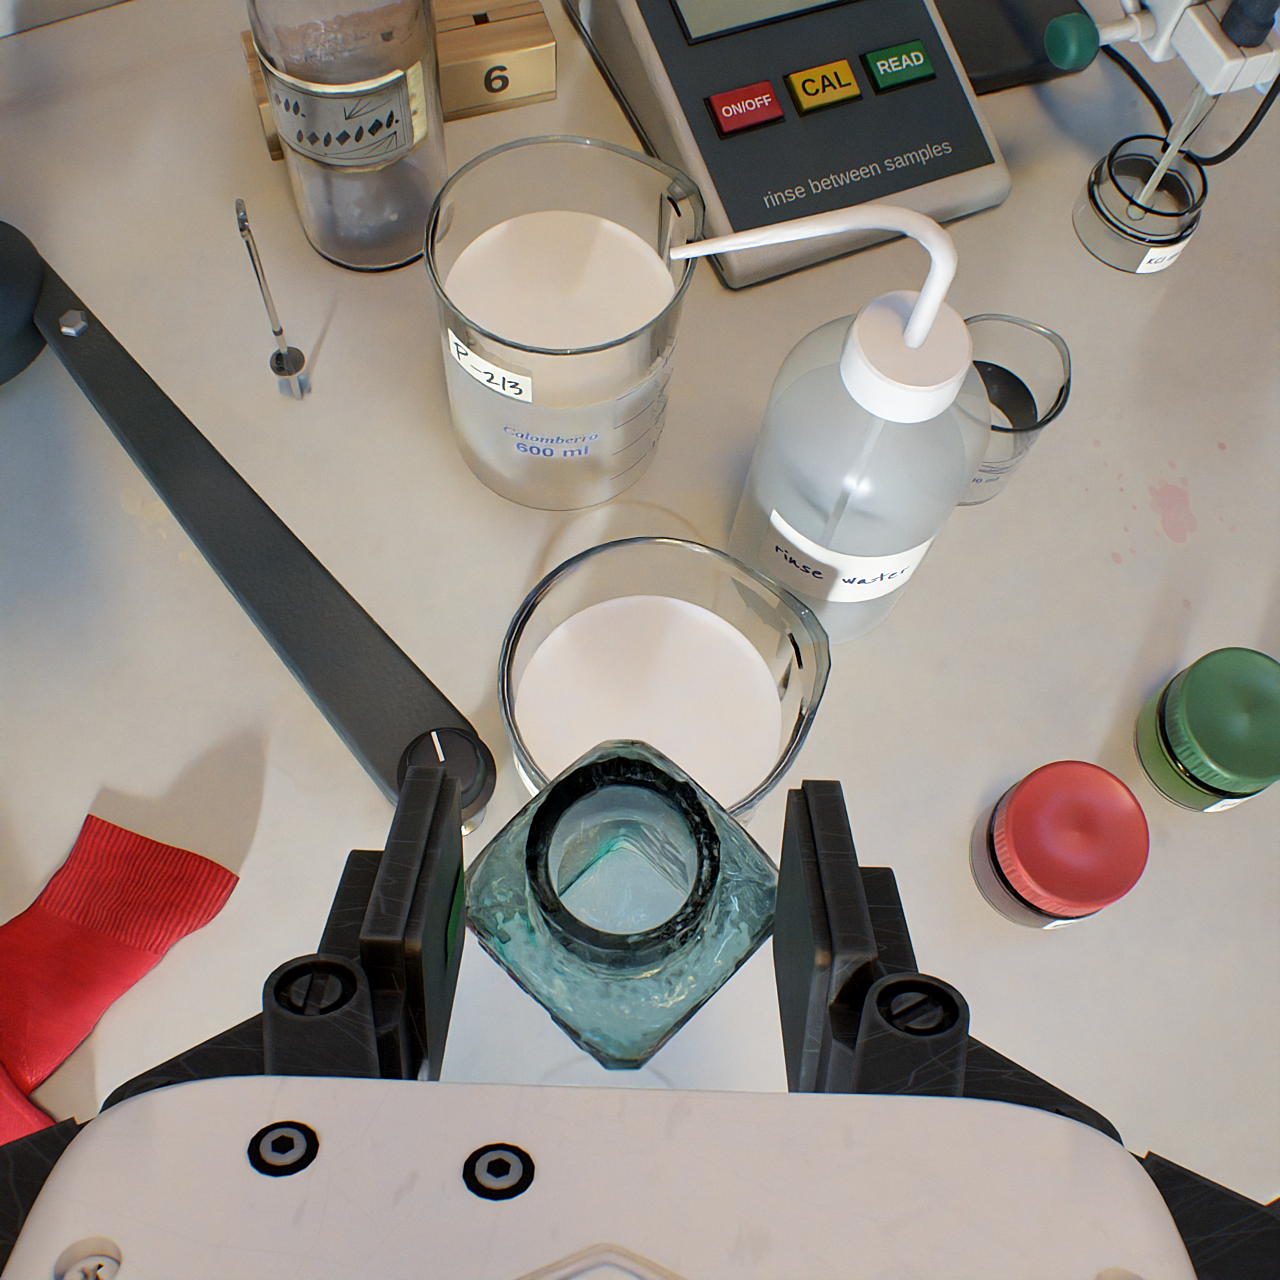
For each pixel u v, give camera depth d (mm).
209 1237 103
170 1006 475
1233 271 629
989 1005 494
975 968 499
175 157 614
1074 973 500
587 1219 105
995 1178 111
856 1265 102
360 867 179
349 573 542
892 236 610
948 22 652
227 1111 114
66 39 638
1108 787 480
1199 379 604
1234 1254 128
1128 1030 494
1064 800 478
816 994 159
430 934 164
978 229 626
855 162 597
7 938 477
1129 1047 491
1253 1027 496
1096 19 686
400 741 479
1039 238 627
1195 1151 478
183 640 527
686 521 560
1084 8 688
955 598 555
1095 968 502
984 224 628
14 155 610
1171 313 616
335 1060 140
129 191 605
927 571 558
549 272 500
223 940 485
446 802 182
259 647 528
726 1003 489
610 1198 107
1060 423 589
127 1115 114
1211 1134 481
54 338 531
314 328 583
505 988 486
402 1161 110
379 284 593
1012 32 653
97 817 497
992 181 610
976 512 570
